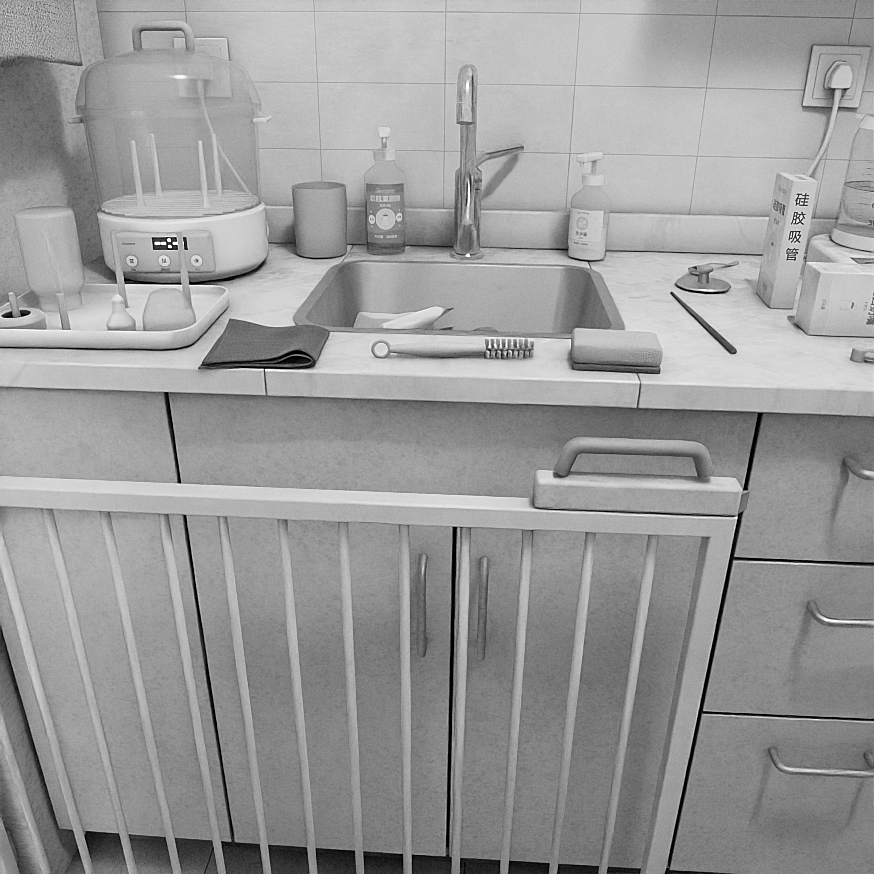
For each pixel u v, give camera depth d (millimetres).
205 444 889
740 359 864
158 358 851
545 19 1202
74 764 1121
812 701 987
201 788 1124
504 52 1225
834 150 1252
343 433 872
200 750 987
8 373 845
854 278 907
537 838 1122
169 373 833
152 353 864
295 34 1233
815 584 914
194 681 945
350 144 1297
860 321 928
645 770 1054
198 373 831
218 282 1128
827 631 941
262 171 1324
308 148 1304
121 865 1245
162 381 837
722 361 857
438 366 836
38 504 839
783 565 906
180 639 913
